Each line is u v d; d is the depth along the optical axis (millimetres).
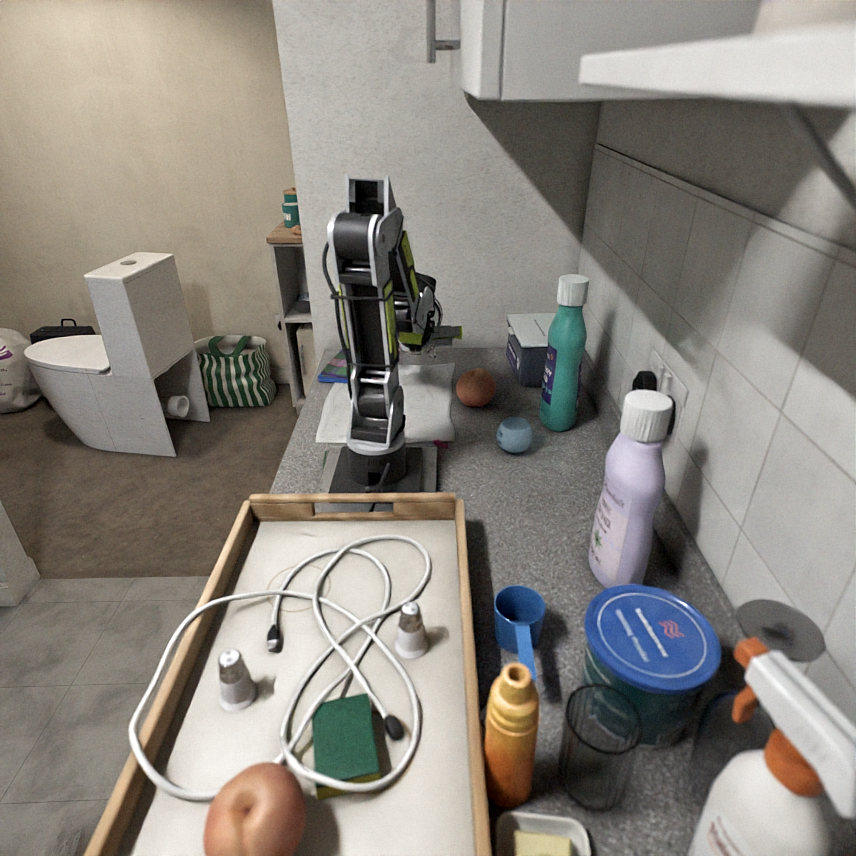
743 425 661
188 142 2724
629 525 724
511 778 534
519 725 499
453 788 547
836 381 513
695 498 780
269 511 858
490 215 1346
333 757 548
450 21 1165
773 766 398
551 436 1123
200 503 2403
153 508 2378
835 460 515
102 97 2638
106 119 2681
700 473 765
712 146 750
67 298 3097
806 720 372
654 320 918
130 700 1658
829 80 167
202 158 2757
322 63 1199
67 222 2905
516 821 542
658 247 903
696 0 461
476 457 1063
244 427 2917
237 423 2951
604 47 475
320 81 1214
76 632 1860
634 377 1008
